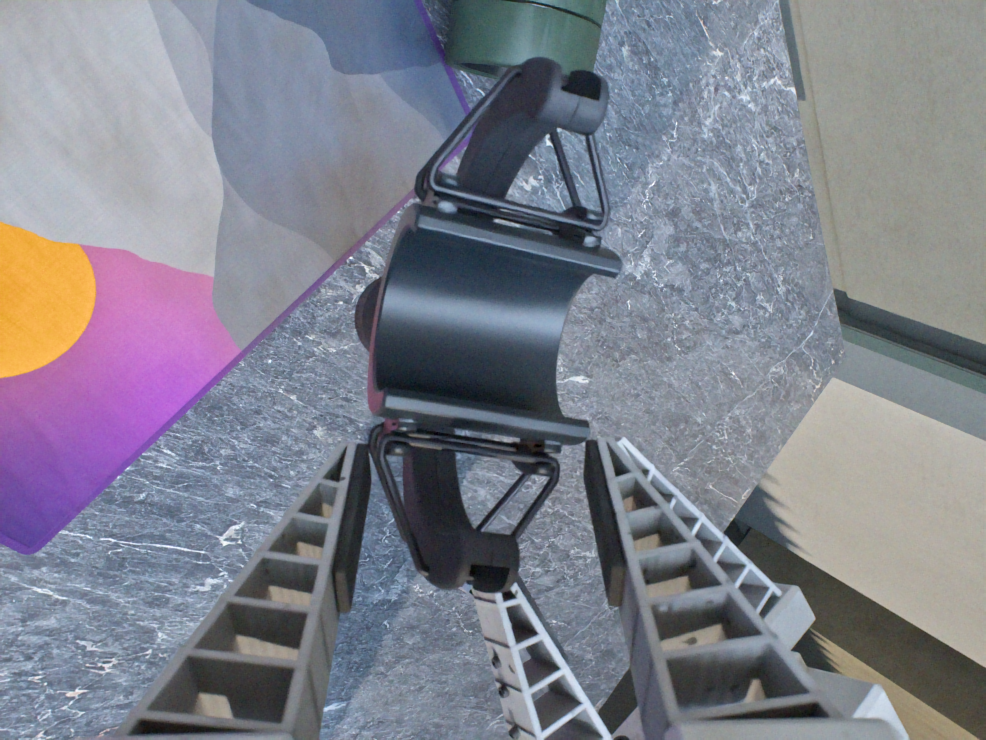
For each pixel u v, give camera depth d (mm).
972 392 1516
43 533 414
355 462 138
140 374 414
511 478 687
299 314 468
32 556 418
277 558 117
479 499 667
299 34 397
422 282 146
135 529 453
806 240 885
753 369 932
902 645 3301
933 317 1547
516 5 382
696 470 941
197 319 422
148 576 472
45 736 470
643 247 678
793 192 819
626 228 650
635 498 135
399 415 129
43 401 386
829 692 186
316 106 418
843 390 1678
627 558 116
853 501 2267
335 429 524
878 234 1439
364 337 211
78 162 353
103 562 448
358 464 138
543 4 383
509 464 676
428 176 130
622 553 120
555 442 138
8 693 442
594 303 663
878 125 1213
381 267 495
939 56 1041
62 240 362
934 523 1994
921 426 1583
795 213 841
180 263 403
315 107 418
